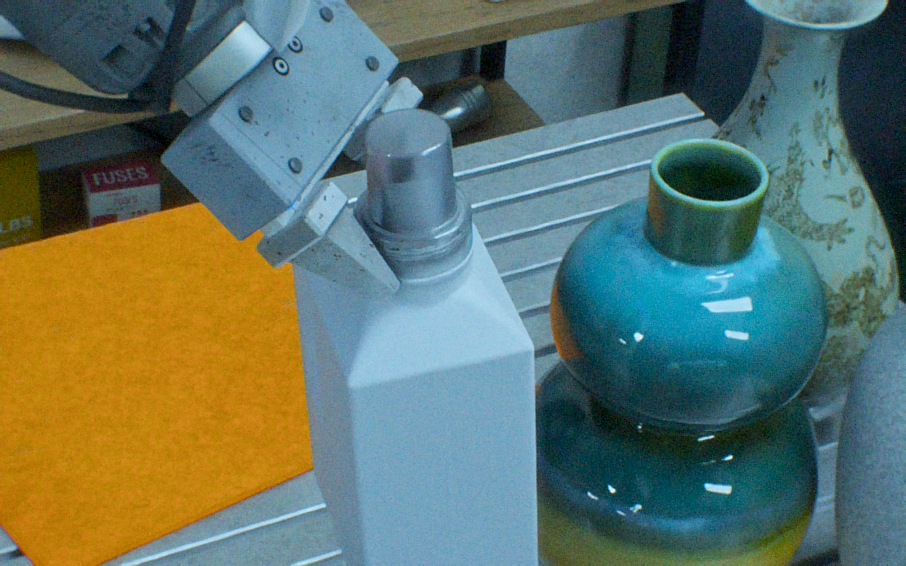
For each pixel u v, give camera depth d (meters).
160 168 2.339
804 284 1.241
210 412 1.491
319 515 1.433
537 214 1.696
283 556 1.391
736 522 1.269
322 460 1.003
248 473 1.446
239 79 0.840
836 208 1.393
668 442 1.271
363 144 0.902
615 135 1.790
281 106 0.847
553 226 1.691
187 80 0.844
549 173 1.740
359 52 0.889
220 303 1.584
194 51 0.834
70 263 1.610
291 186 0.833
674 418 1.228
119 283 1.595
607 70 2.658
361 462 0.901
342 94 0.872
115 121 1.861
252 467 1.451
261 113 0.838
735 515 1.268
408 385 0.883
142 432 1.471
